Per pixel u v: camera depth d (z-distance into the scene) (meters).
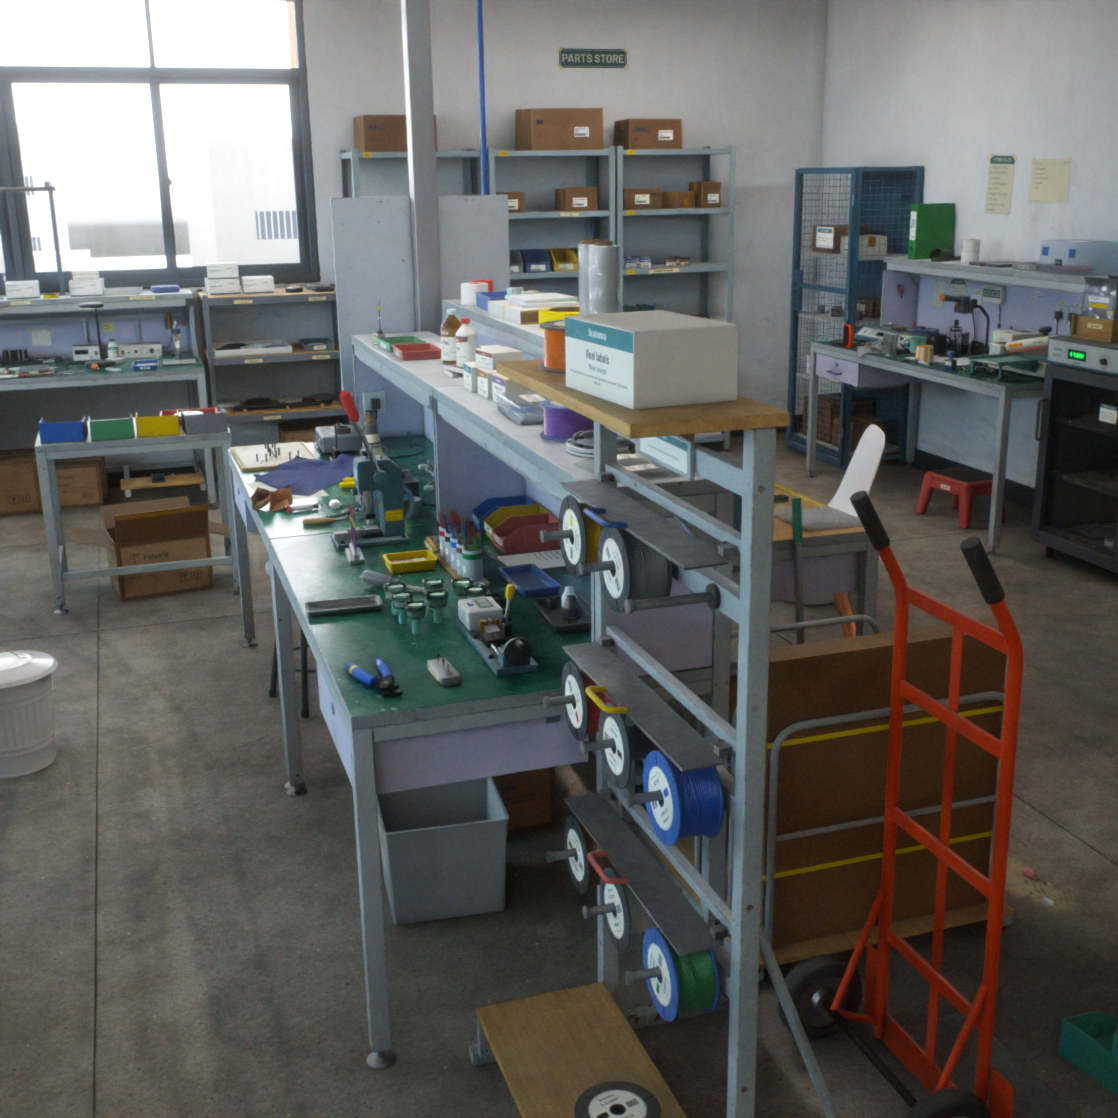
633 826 3.675
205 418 5.547
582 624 2.929
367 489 3.610
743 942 2.055
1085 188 6.387
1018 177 6.846
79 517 7.124
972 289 7.221
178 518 5.680
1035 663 4.846
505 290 5.226
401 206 5.011
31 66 7.095
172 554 5.743
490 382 3.527
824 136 8.633
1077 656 4.908
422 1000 2.928
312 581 3.324
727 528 1.990
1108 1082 2.608
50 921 3.260
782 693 2.820
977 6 7.019
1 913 3.299
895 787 2.590
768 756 2.851
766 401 9.037
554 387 2.074
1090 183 6.351
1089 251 6.405
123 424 5.454
